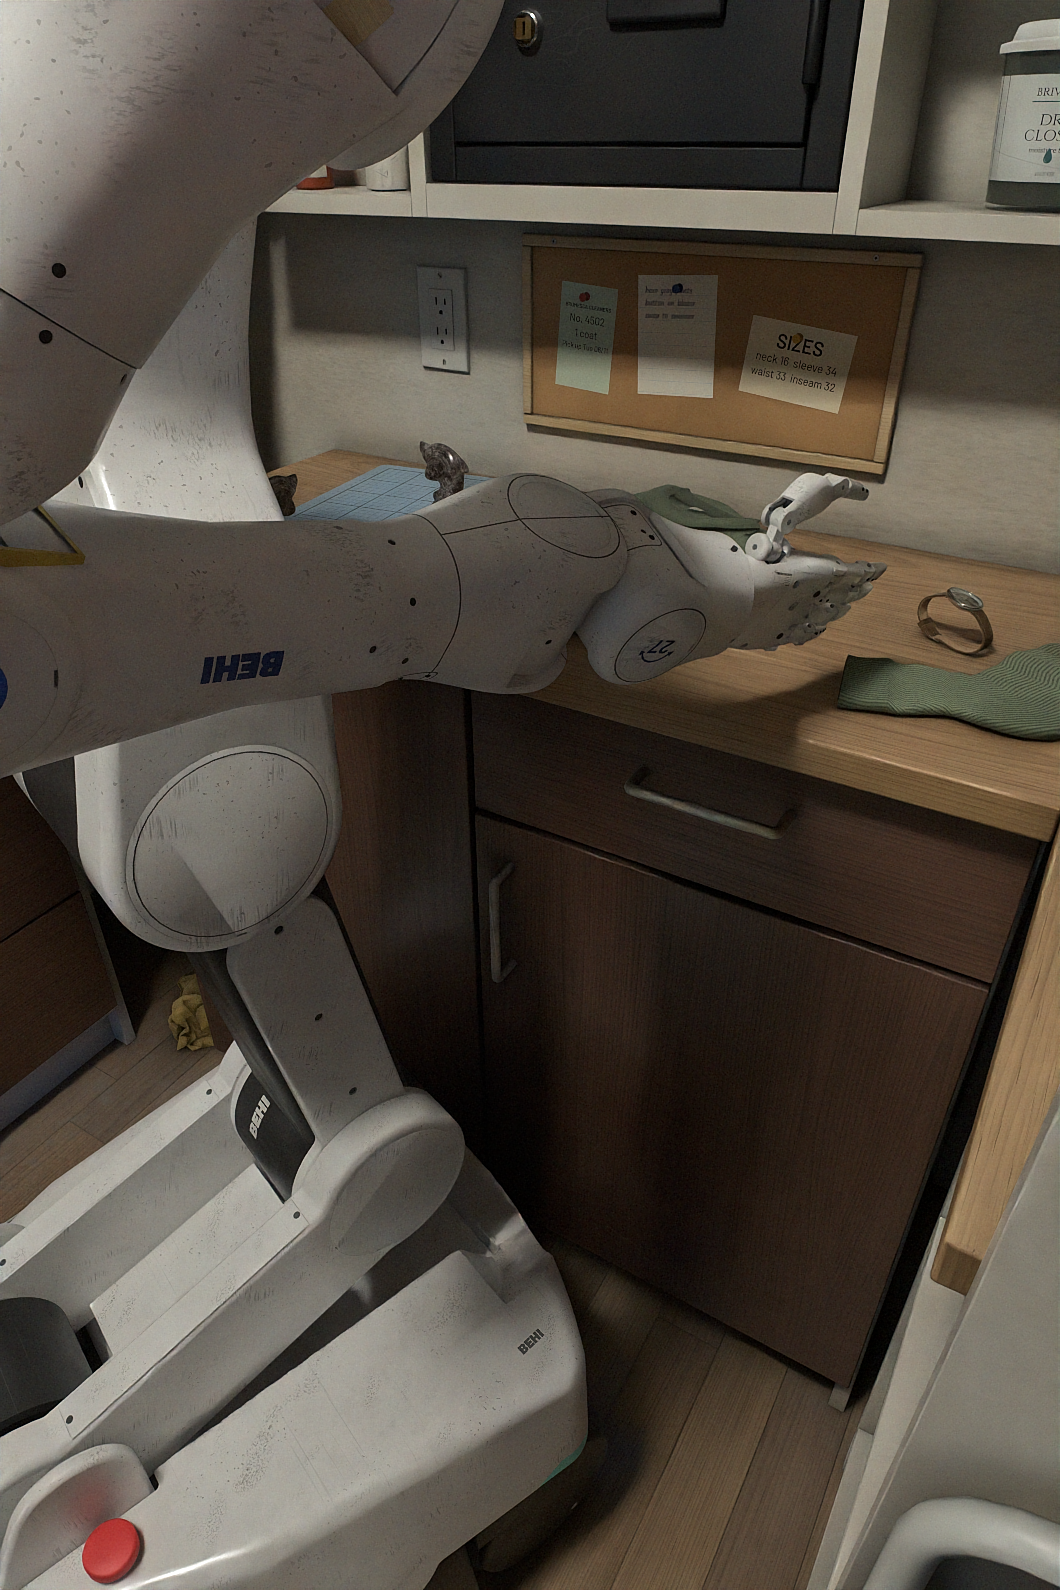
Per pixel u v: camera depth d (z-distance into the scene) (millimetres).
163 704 395
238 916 632
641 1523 1098
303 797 624
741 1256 1111
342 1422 835
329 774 630
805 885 825
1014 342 928
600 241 1068
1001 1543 401
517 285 1154
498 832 983
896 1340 978
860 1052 878
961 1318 399
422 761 991
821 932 839
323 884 728
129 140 273
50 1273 882
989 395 960
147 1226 935
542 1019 1090
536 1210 1290
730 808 827
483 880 1029
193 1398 818
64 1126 1545
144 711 391
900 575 1000
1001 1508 411
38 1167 1483
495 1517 893
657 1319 1289
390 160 1058
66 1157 1498
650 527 585
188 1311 793
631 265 1067
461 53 309
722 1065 977
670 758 834
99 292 289
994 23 825
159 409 515
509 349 1198
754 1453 1156
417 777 1006
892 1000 833
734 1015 936
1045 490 974
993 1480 431
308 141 303
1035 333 916
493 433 1265
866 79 763
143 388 506
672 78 832
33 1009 1464
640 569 557
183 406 522
